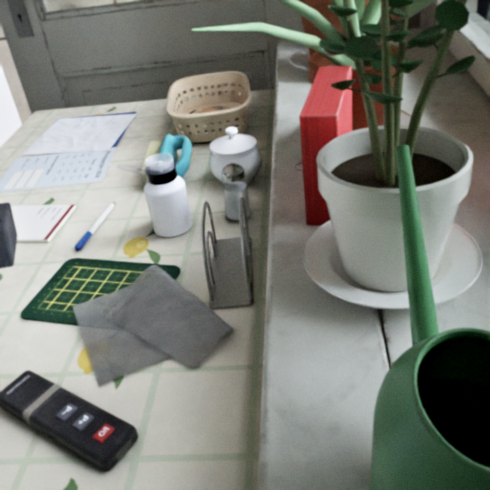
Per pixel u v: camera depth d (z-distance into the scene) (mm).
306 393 418
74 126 1276
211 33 1484
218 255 785
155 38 1494
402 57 459
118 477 516
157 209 820
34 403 575
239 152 905
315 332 470
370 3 674
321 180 464
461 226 573
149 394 594
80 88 1589
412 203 397
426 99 430
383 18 369
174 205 818
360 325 471
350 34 425
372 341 454
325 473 363
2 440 566
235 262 766
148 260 801
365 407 402
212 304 698
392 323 469
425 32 423
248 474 503
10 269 823
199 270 767
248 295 698
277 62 1107
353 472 361
